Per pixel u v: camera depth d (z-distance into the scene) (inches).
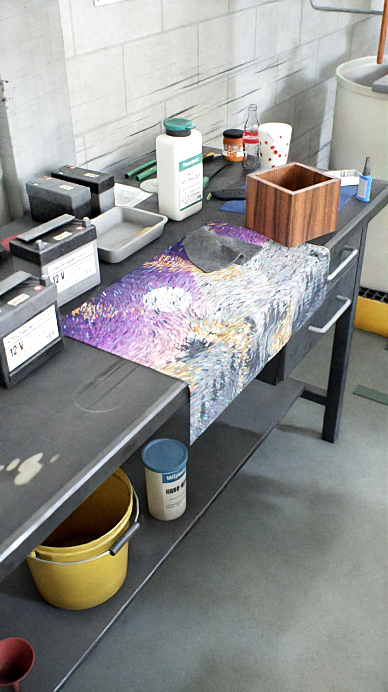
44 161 68.74
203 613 70.31
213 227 63.93
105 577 60.30
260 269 56.88
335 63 128.29
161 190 64.14
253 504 82.51
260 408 85.22
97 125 76.85
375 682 64.11
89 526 68.43
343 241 63.03
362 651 66.69
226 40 94.16
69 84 71.25
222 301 52.62
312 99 124.30
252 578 73.78
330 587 72.75
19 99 63.61
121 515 64.99
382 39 98.18
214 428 82.20
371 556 76.02
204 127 96.02
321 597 71.75
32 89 64.59
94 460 38.42
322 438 91.75
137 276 56.08
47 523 35.41
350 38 130.81
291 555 76.24
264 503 82.63
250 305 52.08
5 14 59.45
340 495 83.59
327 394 87.57
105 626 60.49
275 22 104.28
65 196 61.49
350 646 67.14
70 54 70.10
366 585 72.91
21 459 38.54
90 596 60.82
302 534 78.67
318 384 101.98
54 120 68.23
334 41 124.92
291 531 79.04
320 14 116.67
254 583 73.25
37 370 45.55
